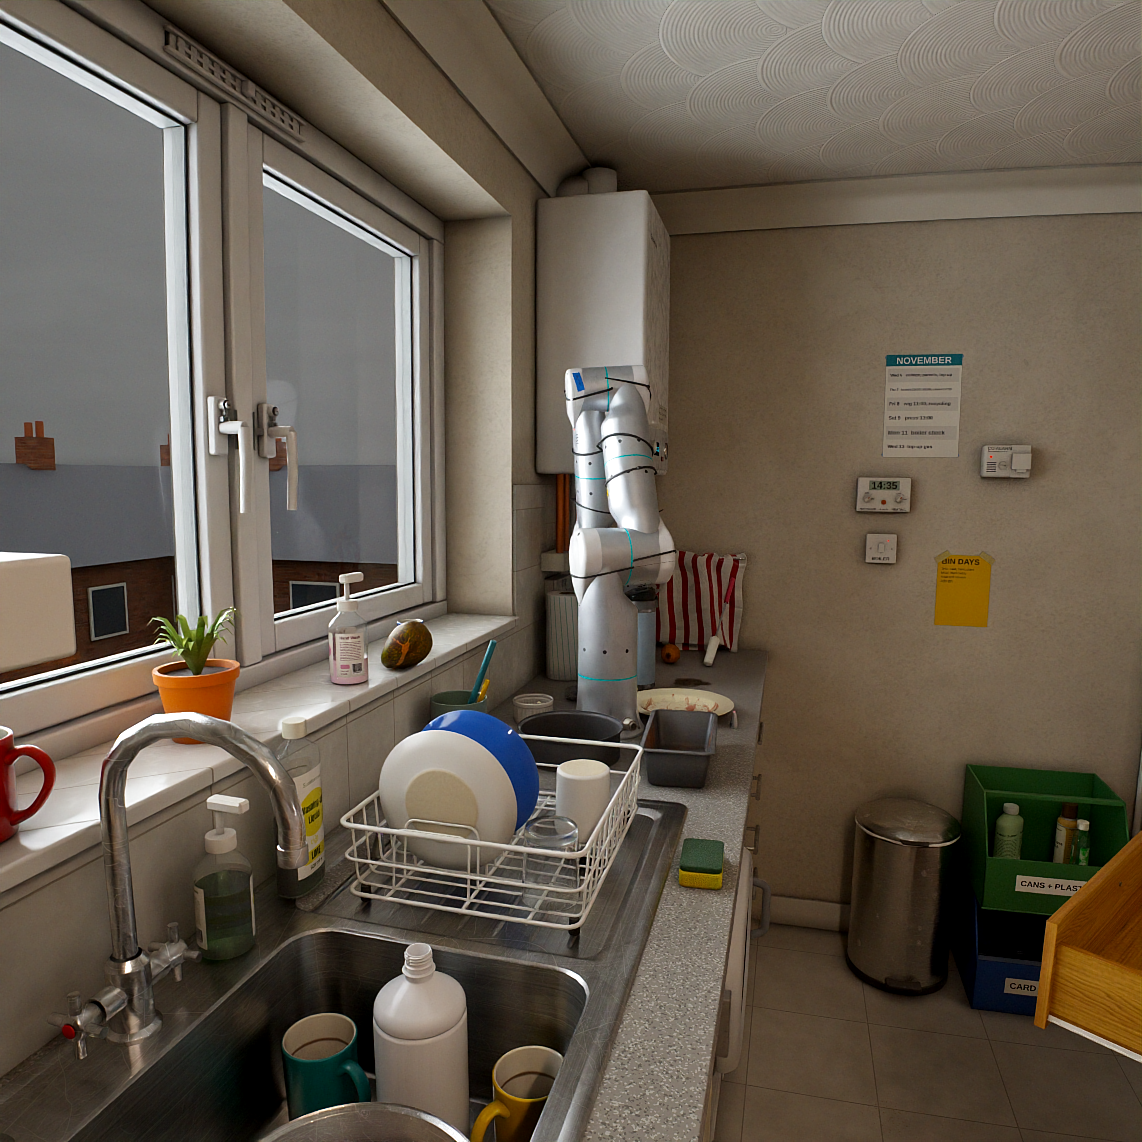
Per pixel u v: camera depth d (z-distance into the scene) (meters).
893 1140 1.666
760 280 2.362
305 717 1.089
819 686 2.447
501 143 1.747
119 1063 0.674
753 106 1.764
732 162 2.088
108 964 0.700
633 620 1.611
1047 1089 1.798
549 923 0.885
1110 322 2.131
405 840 0.991
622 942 0.883
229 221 1.158
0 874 0.639
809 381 2.358
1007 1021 2.048
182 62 1.038
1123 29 1.389
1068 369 2.172
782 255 2.338
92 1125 0.613
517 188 1.859
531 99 1.720
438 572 1.920
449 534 1.955
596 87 1.688
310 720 1.084
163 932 0.840
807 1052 1.950
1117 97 1.647
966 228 2.200
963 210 2.187
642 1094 0.658
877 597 2.374
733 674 2.155
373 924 0.914
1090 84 1.599
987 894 2.062
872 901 2.202
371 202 1.582
